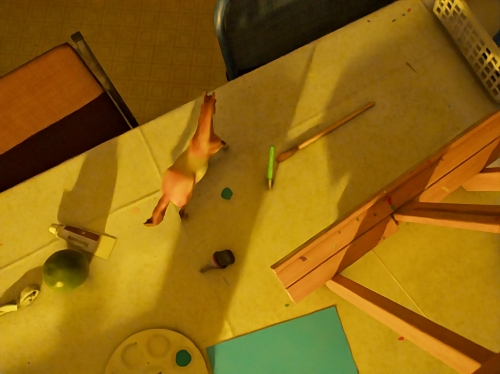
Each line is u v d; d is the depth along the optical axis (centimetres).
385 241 81.8
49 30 179.4
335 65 91.0
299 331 78.3
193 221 84.0
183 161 74.1
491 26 91.5
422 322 47.4
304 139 87.3
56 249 83.7
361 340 77.7
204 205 84.7
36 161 99.3
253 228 83.3
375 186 84.4
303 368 76.8
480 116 87.2
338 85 90.0
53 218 85.2
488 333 77.2
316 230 82.7
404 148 86.1
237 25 98.2
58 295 81.5
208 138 74.8
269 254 82.0
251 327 78.9
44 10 181.8
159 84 171.6
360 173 85.2
